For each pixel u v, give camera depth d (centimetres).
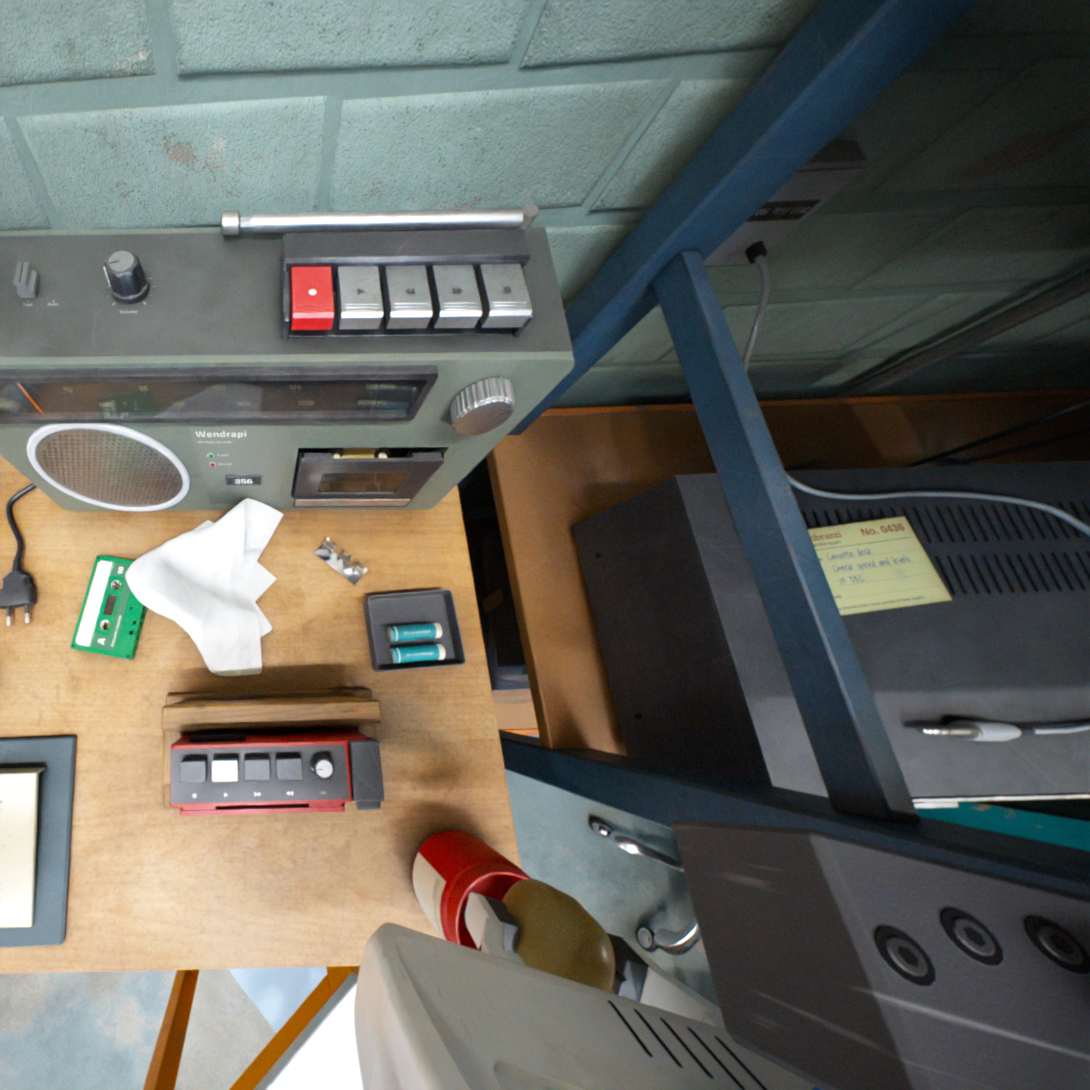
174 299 21.2
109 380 20.8
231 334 20.6
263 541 37.4
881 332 41.1
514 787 109.4
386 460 27.7
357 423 25.0
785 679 27.3
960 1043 6.0
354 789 23.0
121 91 23.0
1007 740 26.1
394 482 34.8
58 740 33.1
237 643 33.8
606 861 104.8
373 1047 11.3
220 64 21.8
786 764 26.0
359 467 28.5
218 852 31.4
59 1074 96.2
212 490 33.8
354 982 37.6
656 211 26.0
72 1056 97.0
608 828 101.8
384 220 20.8
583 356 34.3
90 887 31.0
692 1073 10.7
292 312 19.2
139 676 34.8
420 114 24.1
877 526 29.6
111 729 33.8
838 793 19.5
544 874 104.3
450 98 23.6
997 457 43.6
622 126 25.0
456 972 12.4
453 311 18.7
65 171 26.2
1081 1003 6.2
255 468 30.3
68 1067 96.5
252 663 34.4
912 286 36.2
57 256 22.1
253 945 29.9
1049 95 24.0
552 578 41.3
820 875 7.3
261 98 23.4
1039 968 6.4
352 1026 36.7
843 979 6.8
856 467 43.6
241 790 23.0
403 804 32.0
